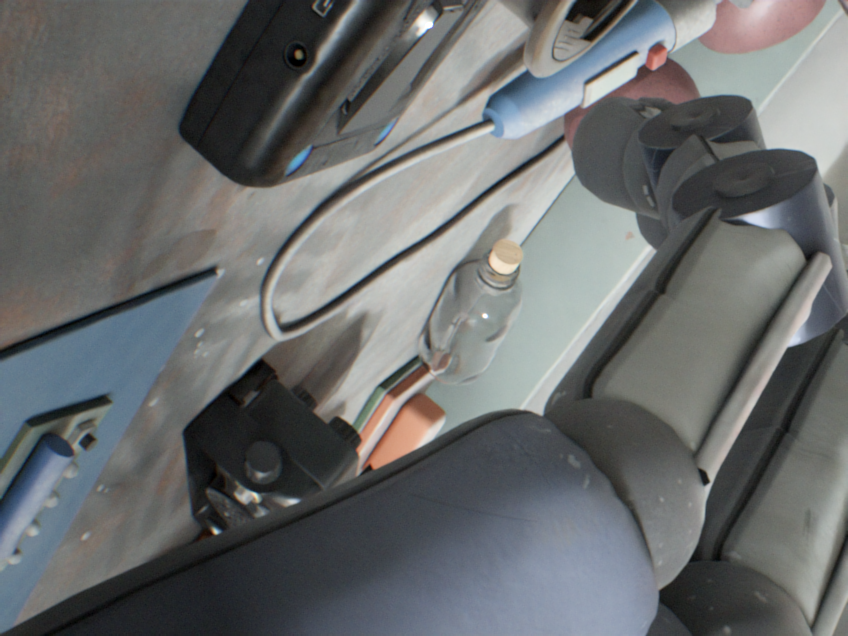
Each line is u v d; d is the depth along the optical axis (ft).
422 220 1.989
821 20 2.571
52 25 0.829
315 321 1.823
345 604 0.287
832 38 2.689
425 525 0.301
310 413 1.746
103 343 1.244
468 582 0.297
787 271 0.410
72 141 0.957
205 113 1.075
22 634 0.275
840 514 0.428
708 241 0.404
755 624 0.370
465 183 2.049
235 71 1.059
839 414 0.452
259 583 0.286
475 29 1.580
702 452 0.351
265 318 1.626
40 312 1.102
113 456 1.517
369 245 1.844
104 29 0.890
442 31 1.159
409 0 1.061
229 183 1.277
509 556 0.302
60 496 1.416
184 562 0.292
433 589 0.294
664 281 0.387
